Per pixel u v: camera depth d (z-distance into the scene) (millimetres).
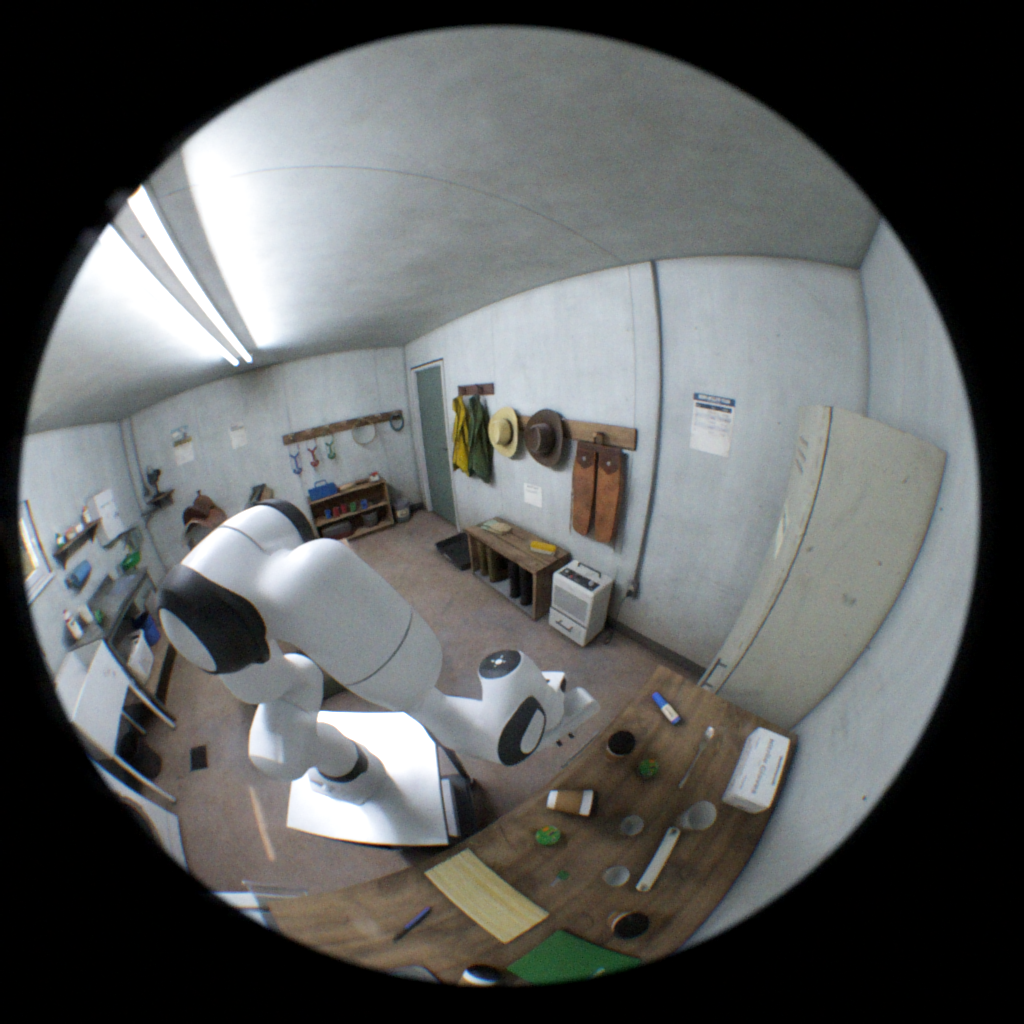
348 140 209
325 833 267
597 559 1942
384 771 464
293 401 2748
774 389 788
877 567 228
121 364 483
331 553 205
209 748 735
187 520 1804
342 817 322
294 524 261
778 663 459
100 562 735
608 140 264
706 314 906
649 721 568
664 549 1497
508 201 614
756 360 809
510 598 2356
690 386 1119
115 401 755
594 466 1647
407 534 3576
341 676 191
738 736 424
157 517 1795
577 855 271
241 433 2418
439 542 3202
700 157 211
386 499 3696
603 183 461
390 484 3915
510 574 2265
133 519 1415
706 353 991
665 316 1071
